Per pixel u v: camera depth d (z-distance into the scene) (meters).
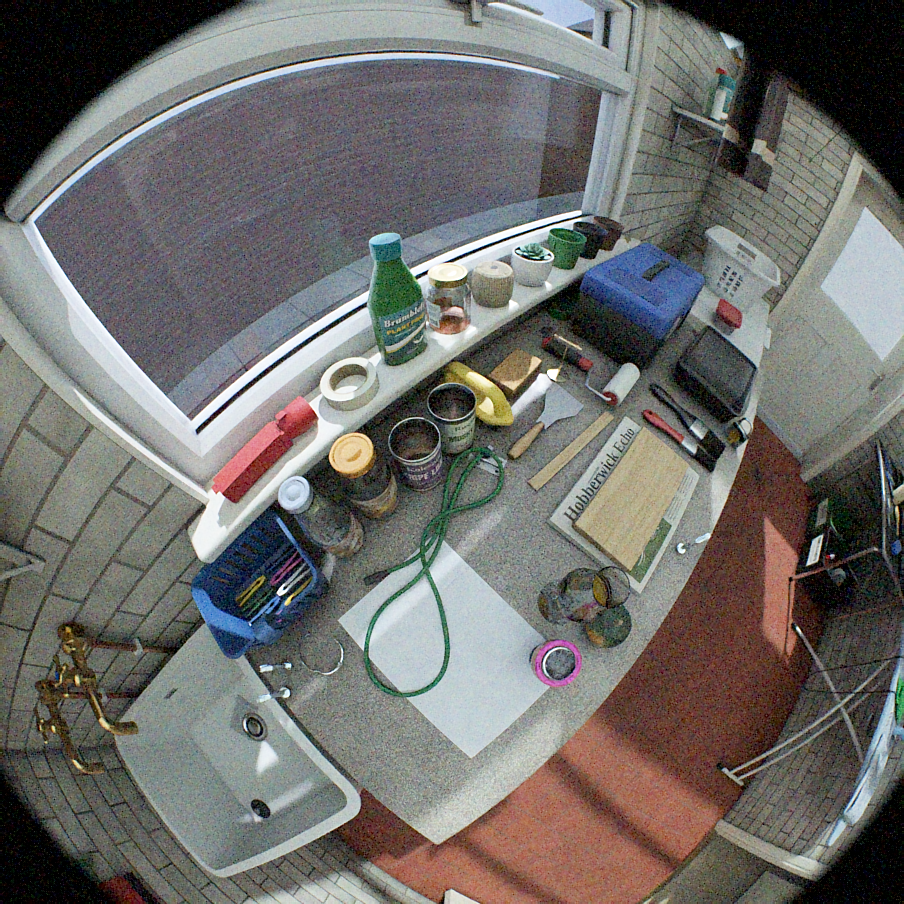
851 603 0.940
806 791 0.398
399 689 0.431
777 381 1.519
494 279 0.481
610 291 0.544
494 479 0.561
